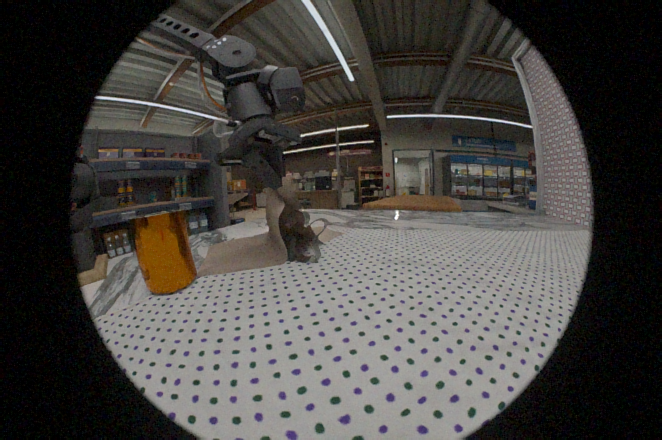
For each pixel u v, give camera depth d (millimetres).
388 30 1840
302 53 2457
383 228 435
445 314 113
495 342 65
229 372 67
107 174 657
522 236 240
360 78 3563
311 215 696
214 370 65
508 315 82
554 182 322
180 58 1586
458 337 84
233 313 127
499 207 893
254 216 6774
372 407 50
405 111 5398
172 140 1300
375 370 75
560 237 170
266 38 1885
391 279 187
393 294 157
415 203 1066
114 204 755
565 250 120
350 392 61
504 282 126
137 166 754
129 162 684
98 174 563
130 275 142
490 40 1196
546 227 256
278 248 272
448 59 1937
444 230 371
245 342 96
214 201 1558
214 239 369
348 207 5014
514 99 2513
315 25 1800
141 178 1021
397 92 4130
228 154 185
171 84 1892
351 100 4670
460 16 1043
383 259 245
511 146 3976
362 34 1496
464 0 702
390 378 67
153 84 1834
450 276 171
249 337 102
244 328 111
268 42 2070
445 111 4837
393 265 222
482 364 54
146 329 72
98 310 52
